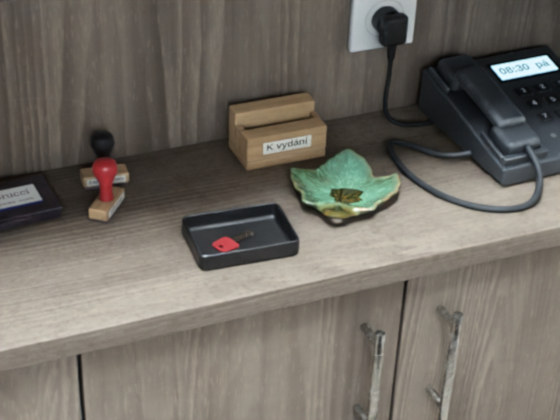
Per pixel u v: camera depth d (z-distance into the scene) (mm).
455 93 1652
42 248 1453
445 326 1567
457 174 1604
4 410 1379
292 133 1587
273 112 1605
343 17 1619
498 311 1588
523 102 1657
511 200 1563
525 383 1686
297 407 1548
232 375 1478
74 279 1410
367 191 1555
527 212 1543
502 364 1647
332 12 1608
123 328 1358
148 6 1508
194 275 1423
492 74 1688
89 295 1389
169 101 1592
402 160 1626
